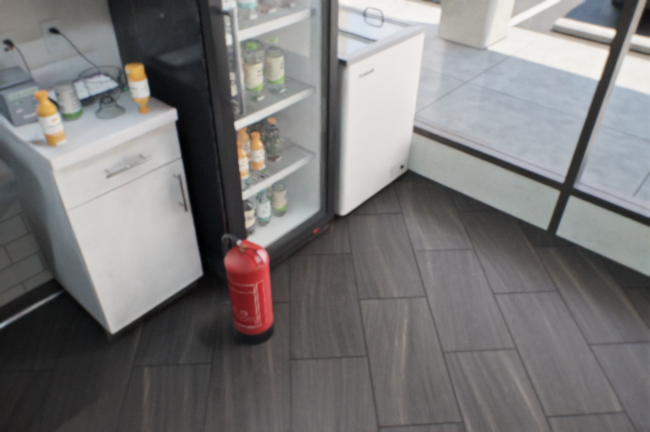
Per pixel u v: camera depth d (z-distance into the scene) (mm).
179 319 2214
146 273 2025
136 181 1809
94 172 1669
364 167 2683
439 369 2033
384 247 2595
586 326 2210
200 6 1564
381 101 2543
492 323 2218
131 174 1781
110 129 1667
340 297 2327
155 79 1941
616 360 2072
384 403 1913
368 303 2300
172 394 1930
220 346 2107
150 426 1828
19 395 1915
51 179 1597
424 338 2152
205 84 1737
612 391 1960
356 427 1837
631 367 2046
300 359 2064
